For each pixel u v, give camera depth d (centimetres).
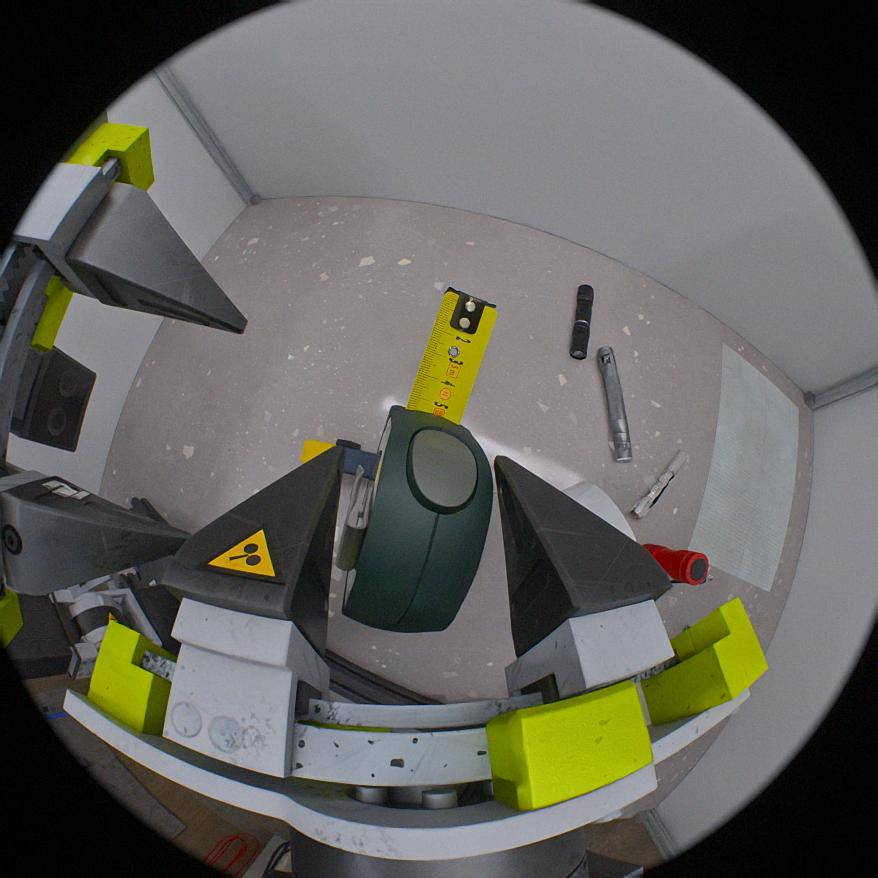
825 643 10.6
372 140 27.1
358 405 32.4
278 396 33.8
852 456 15.2
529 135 20.7
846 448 16.7
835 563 14.4
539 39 8.6
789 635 17.7
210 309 6.4
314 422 32.7
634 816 16.9
